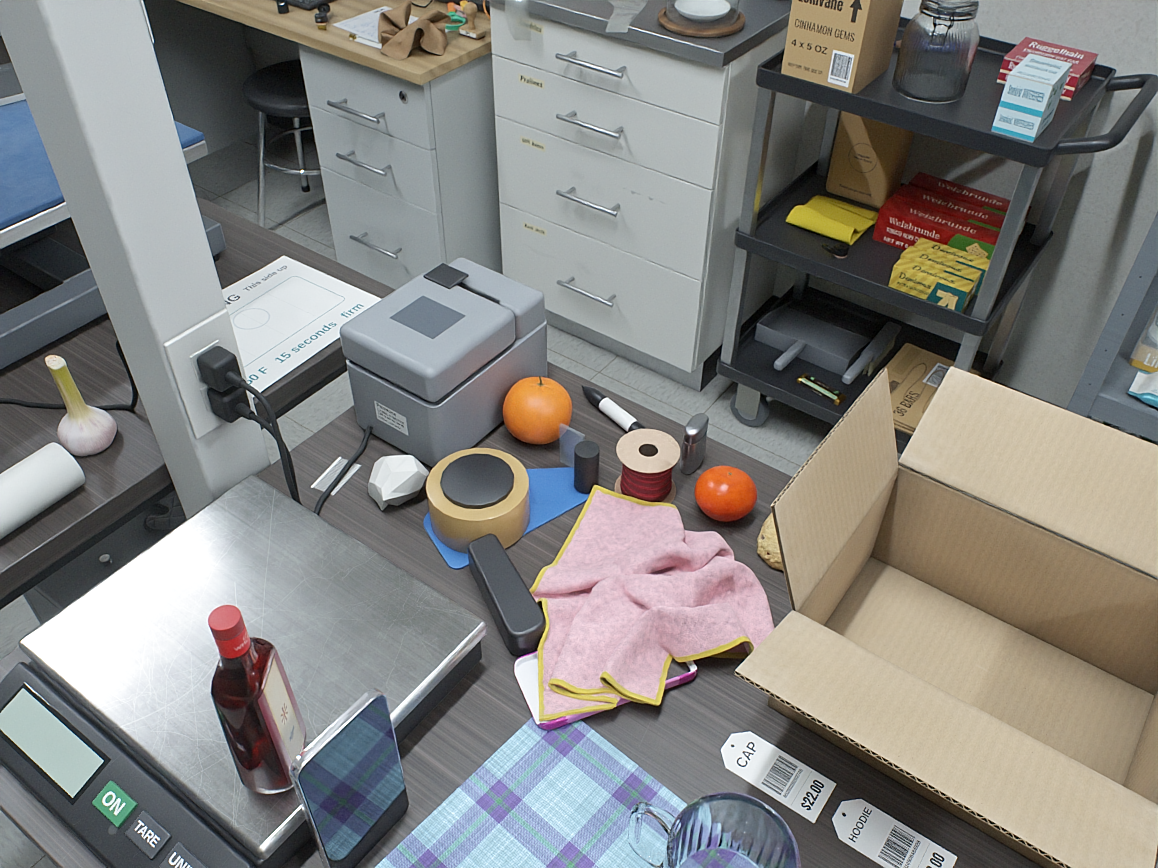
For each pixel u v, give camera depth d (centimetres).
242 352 118.5
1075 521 81.6
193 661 79.7
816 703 66.0
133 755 76.1
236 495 93.3
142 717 75.9
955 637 89.2
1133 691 85.4
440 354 96.5
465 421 102.9
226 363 90.4
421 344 97.6
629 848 74.9
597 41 206.2
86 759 75.5
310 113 253.4
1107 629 84.1
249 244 136.5
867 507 83.6
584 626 87.6
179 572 86.4
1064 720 83.2
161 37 313.0
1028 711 83.8
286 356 118.1
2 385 113.7
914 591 93.0
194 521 90.8
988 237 198.8
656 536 96.3
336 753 64.2
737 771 79.8
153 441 107.2
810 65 182.1
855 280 197.5
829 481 77.2
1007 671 86.7
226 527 90.3
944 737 65.8
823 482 76.4
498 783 78.6
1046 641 88.9
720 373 233.9
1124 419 177.7
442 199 245.0
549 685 83.9
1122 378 181.4
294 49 325.5
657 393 253.9
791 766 80.2
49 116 75.9
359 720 64.8
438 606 84.1
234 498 93.0
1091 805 62.8
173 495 159.5
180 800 72.9
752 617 90.0
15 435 107.6
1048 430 85.0
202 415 94.6
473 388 101.5
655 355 248.0
